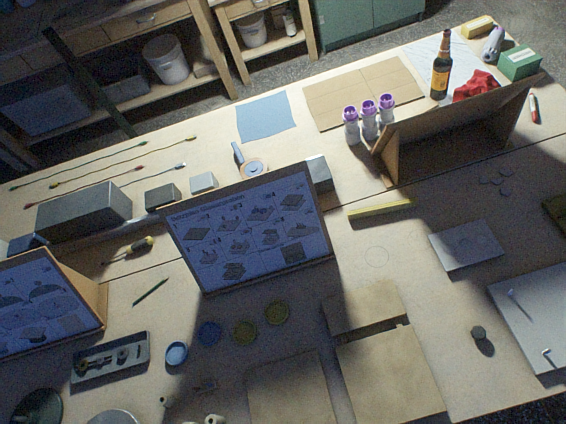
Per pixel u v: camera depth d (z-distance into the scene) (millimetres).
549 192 1165
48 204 1411
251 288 1219
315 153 1451
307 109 1584
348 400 993
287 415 995
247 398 1050
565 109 1307
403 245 1181
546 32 2605
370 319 1064
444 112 1078
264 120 1605
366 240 1217
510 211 1162
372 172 1348
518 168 1231
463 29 1590
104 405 1127
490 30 1588
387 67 1598
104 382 1164
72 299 1189
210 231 1123
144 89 2885
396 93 1510
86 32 2309
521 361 952
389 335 1031
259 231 1140
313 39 2824
